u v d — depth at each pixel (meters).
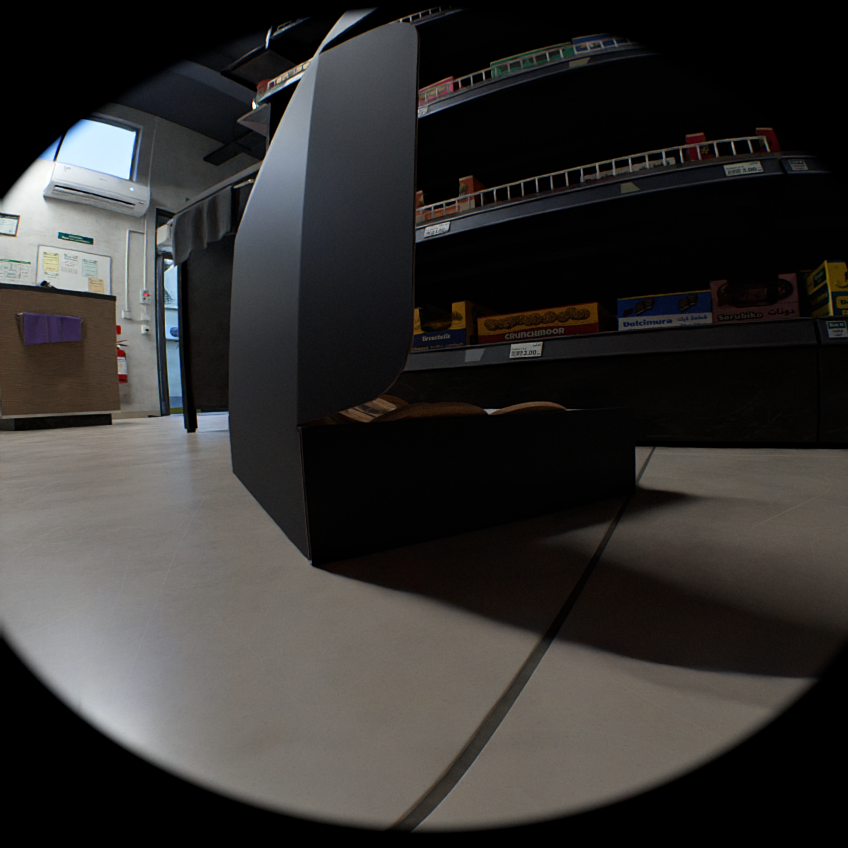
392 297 0.153
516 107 0.737
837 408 0.457
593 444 0.286
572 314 0.661
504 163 0.944
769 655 0.104
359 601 0.158
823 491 0.277
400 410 0.236
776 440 0.495
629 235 0.807
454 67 0.896
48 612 0.139
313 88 0.192
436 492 0.225
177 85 3.553
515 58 0.655
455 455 0.231
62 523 0.265
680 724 0.083
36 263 3.289
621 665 0.109
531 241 0.797
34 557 0.197
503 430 0.247
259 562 0.200
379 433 0.208
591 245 0.867
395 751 0.082
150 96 3.637
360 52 0.167
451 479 0.230
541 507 0.264
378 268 0.158
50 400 2.038
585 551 0.200
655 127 0.774
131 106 3.734
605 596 0.153
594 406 0.606
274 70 1.102
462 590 0.165
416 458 0.219
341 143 0.174
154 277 4.273
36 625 0.127
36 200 3.190
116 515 0.289
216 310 1.184
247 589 0.169
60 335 2.024
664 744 0.077
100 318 2.247
